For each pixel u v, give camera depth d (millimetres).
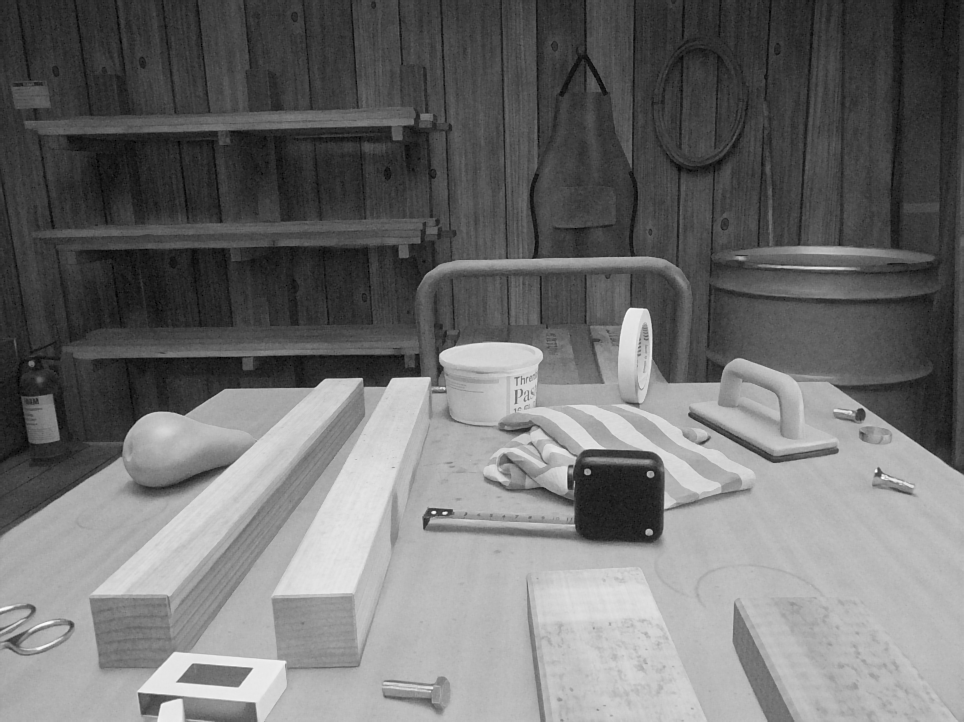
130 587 404
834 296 1900
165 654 403
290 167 3007
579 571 438
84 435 3302
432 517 553
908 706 321
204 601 438
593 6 2827
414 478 659
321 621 395
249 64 2925
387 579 491
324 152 2988
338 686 387
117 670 404
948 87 2839
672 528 553
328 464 697
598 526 526
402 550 529
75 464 3022
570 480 527
